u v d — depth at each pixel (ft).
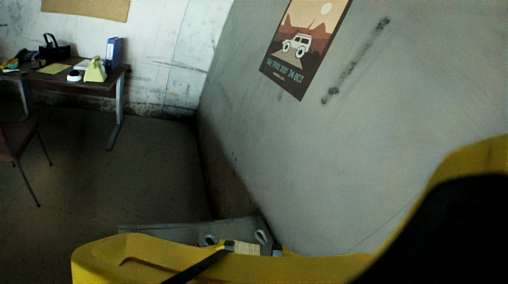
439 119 0.875
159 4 4.537
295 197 2.092
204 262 0.250
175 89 6.842
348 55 1.593
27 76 2.064
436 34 0.832
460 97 0.735
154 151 5.606
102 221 2.934
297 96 2.238
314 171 1.890
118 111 5.243
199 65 6.654
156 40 5.296
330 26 1.791
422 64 0.969
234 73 4.268
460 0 0.591
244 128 3.456
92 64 3.023
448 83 0.805
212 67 6.401
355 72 1.525
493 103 0.529
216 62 5.988
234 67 4.325
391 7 1.132
